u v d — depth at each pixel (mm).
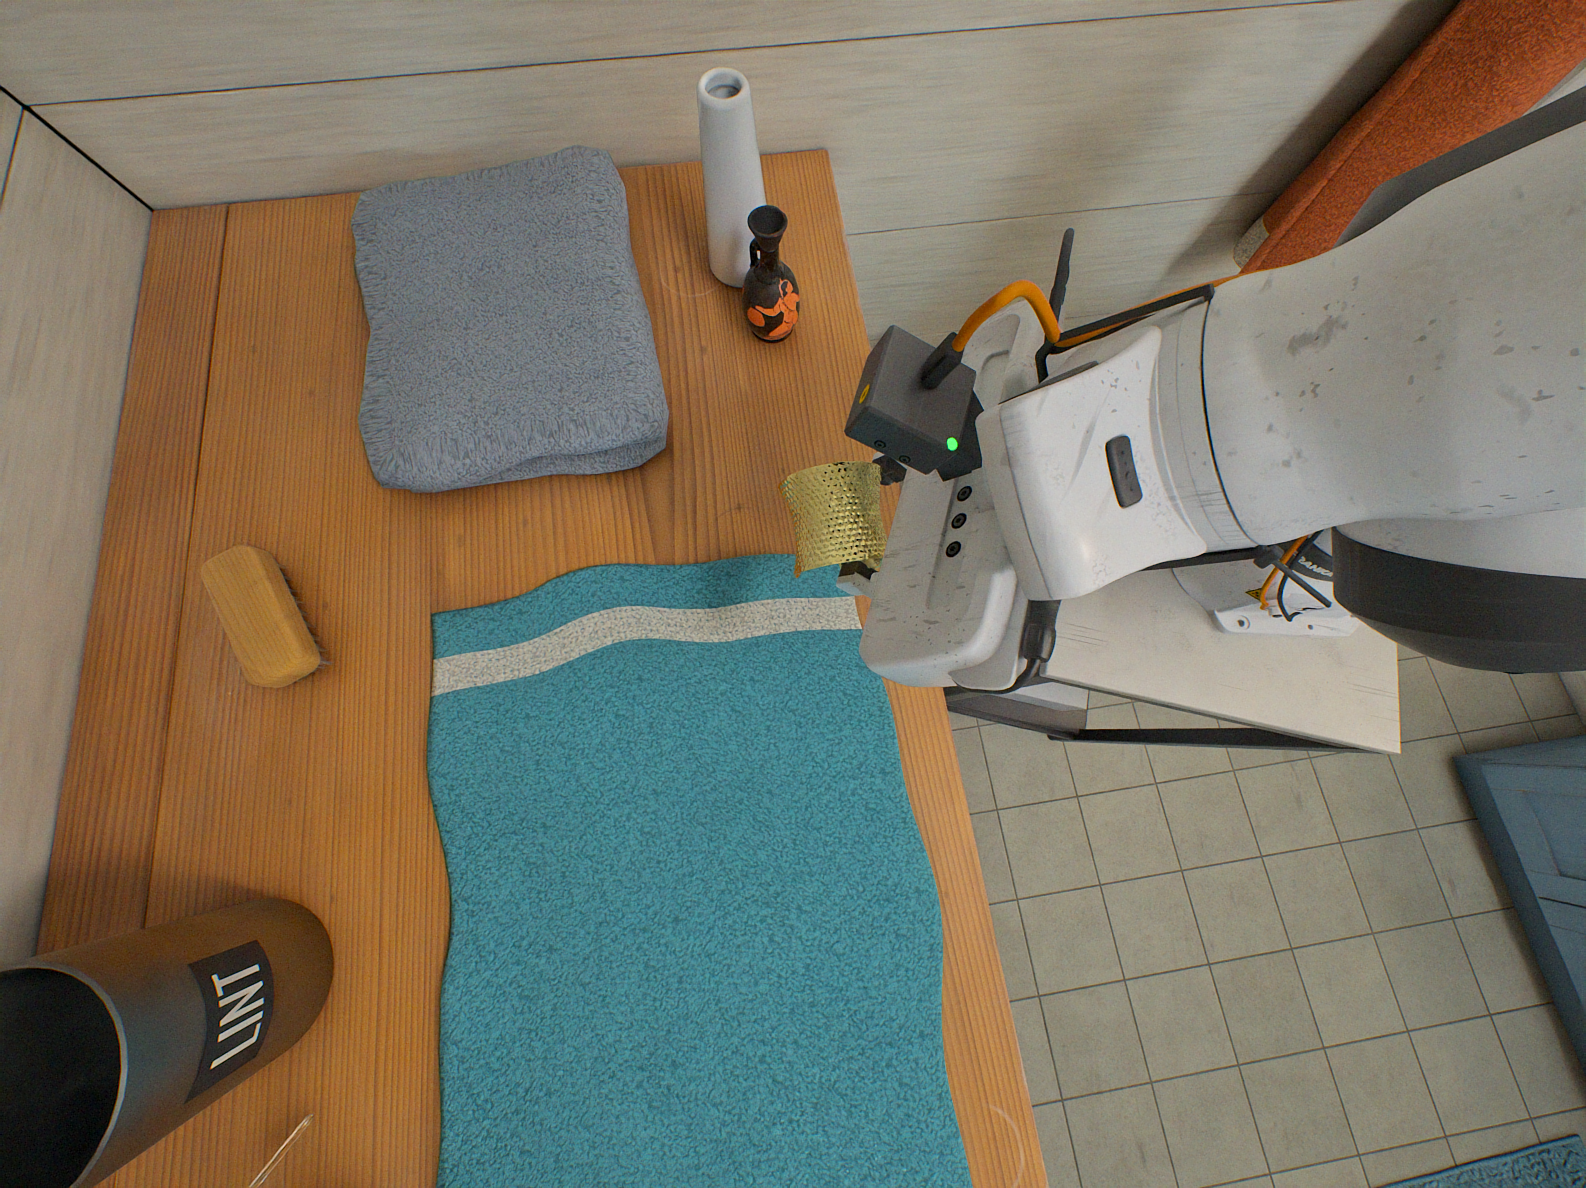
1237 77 569
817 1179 357
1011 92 551
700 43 474
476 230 470
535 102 498
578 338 448
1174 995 1191
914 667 232
